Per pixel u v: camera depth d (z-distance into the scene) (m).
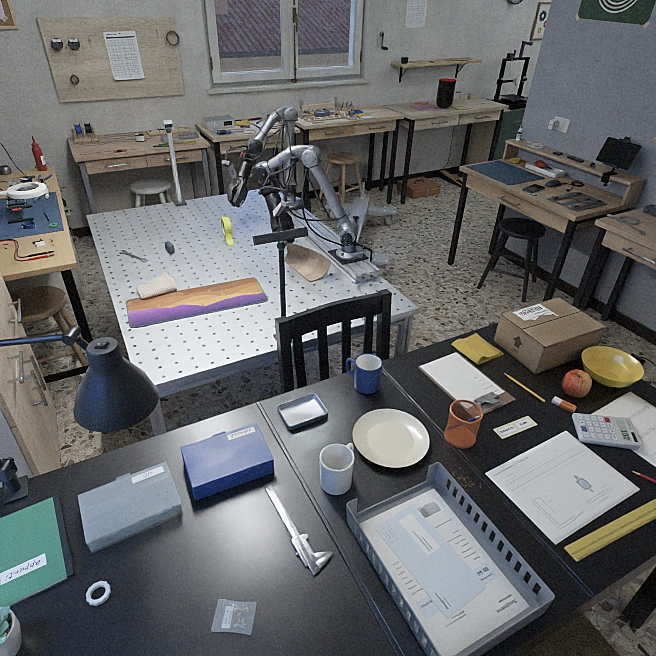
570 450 1.286
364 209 4.069
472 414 1.304
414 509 1.127
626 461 1.261
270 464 1.185
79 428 2.327
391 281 3.509
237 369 1.665
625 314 3.080
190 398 2.503
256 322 1.809
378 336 1.711
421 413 1.384
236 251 2.263
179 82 3.729
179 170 4.089
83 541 1.056
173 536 1.068
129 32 3.428
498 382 1.497
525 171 3.244
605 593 1.056
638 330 3.018
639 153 2.770
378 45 4.322
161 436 1.296
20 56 3.250
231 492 1.161
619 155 2.749
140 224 2.483
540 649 1.592
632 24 2.645
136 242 2.317
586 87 2.946
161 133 3.713
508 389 1.472
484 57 4.887
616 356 1.546
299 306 1.897
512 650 0.902
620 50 2.729
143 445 1.271
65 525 1.085
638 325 3.010
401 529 1.086
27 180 2.794
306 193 4.237
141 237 2.362
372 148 4.739
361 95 4.491
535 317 1.592
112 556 1.030
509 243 3.773
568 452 1.280
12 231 2.325
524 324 1.558
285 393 1.438
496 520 1.115
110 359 0.902
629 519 1.122
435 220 4.411
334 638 0.911
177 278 2.053
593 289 3.156
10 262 2.086
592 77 2.900
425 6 4.337
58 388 2.546
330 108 4.341
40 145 3.553
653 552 1.063
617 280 2.998
